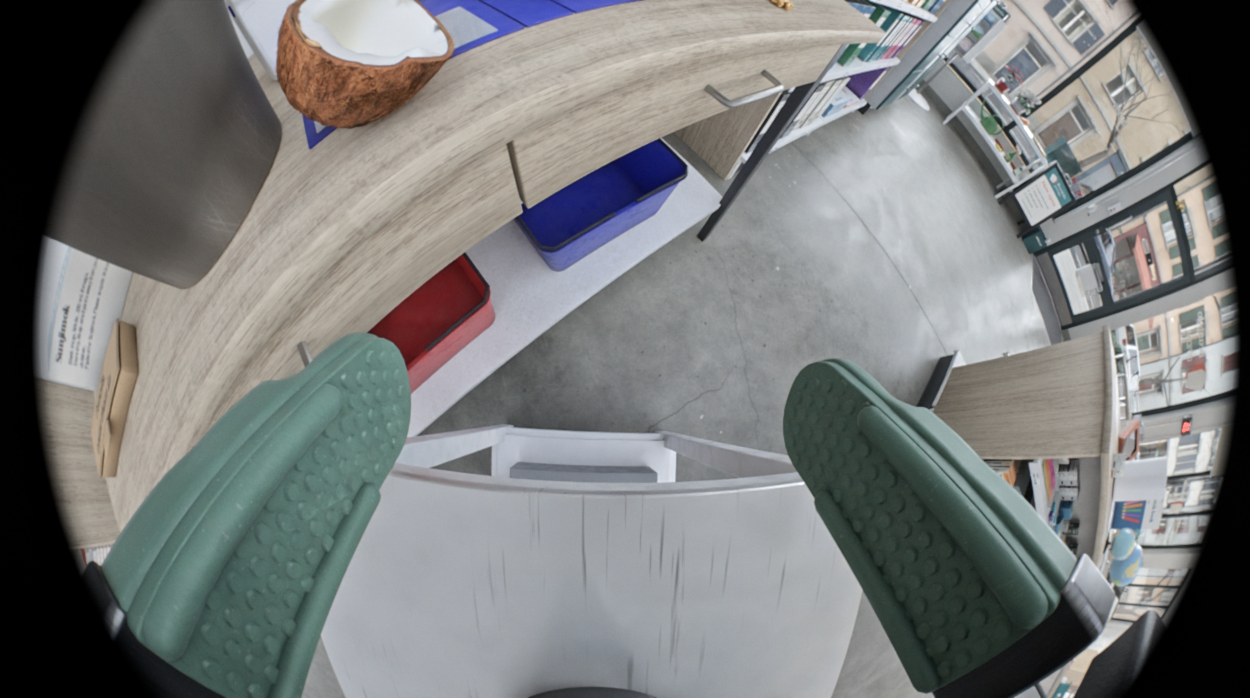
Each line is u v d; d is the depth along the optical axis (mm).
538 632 176
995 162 1894
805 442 72
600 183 919
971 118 1685
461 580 176
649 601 193
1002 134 1628
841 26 281
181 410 85
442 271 800
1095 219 1020
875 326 1250
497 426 821
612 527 201
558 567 190
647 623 188
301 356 196
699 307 1131
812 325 1192
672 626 190
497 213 292
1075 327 1702
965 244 1569
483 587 178
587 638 180
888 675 914
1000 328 1500
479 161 218
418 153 148
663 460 867
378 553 168
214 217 91
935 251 1459
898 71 1190
